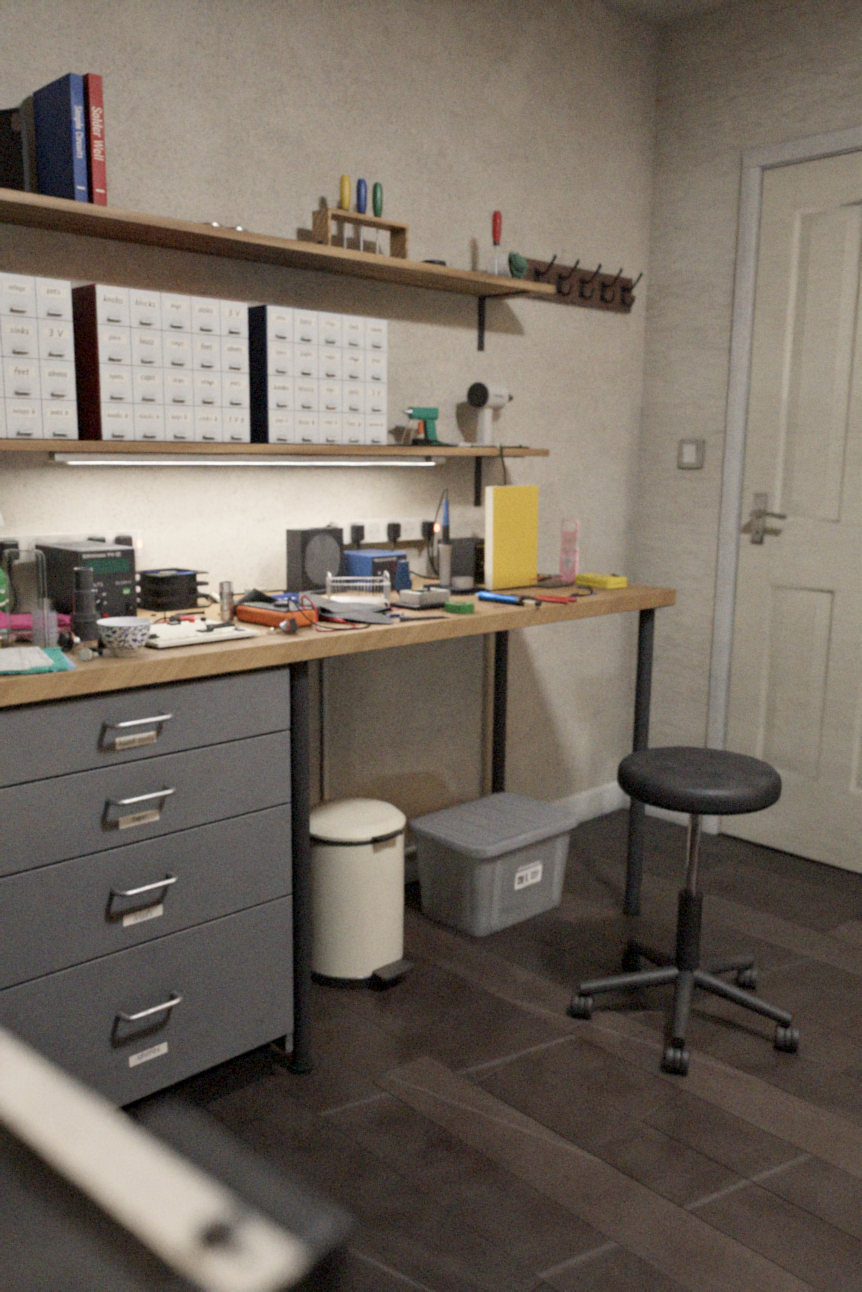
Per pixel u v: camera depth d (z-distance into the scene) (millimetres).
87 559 1960
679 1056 2081
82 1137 366
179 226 2056
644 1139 1892
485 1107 1979
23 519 2121
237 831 1865
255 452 2246
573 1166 1818
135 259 2204
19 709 1565
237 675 1819
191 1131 377
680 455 3349
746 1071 2105
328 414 2374
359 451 2437
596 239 3180
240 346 2196
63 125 1933
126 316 2018
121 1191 340
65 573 1995
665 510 3426
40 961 1644
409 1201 1727
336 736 2761
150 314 2051
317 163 2473
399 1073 2084
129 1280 317
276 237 2207
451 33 2690
